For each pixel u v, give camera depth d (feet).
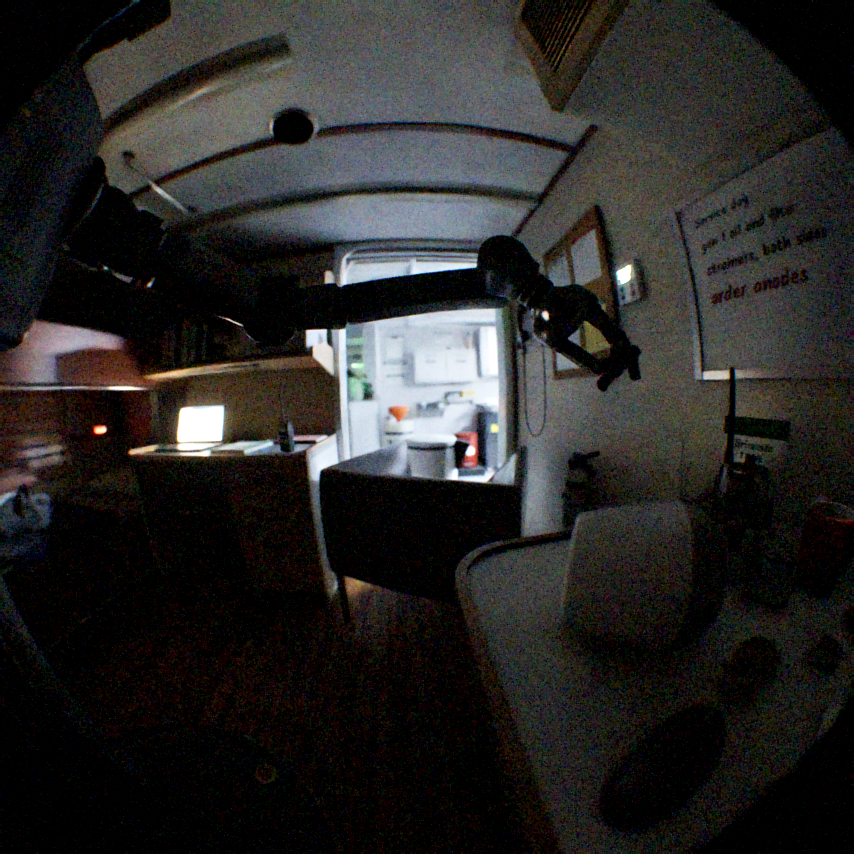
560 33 0.558
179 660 2.125
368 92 1.733
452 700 2.199
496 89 1.682
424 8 0.772
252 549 3.702
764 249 0.781
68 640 1.351
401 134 2.407
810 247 0.454
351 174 3.083
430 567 2.757
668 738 0.206
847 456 0.424
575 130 2.060
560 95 0.874
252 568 3.727
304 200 3.412
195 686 1.845
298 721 1.799
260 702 1.927
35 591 1.125
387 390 12.592
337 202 3.575
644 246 1.889
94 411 4.182
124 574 2.886
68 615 1.524
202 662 2.235
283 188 3.121
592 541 0.641
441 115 2.111
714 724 0.176
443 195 3.586
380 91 1.736
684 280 1.554
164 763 0.539
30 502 1.698
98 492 3.852
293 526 3.708
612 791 0.167
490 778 0.667
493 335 11.679
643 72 0.508
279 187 3.077
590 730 0.353
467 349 11.896
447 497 2.644
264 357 3.959
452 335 12.554
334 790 1.100
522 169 2.961
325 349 4.681
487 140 2.480
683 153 0.958
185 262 1.010
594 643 0.626
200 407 4.620
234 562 4.755
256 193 3.077
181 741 0.793
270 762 0.908
